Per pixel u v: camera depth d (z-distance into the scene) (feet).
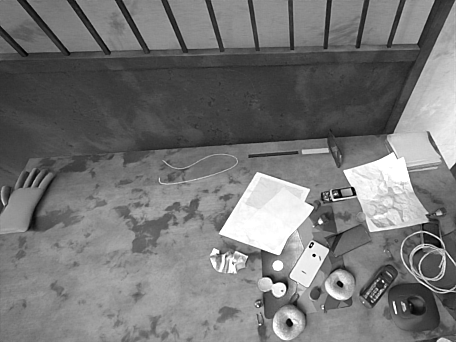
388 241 2.364
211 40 2.497
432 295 2.094
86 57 2.249
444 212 2.434
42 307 1.928
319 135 3.668
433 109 3.807
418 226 2.463
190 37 2.446
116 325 1.894
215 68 2.554
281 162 2.776
